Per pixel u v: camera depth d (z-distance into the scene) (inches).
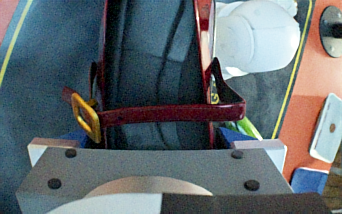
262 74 16.00
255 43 10.18
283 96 17.01
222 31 10.96
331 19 18.90
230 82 14.94
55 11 10.31
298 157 18.43
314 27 18.21
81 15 10.91
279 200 2.48
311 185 19.47
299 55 17.49
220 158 5.10
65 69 10.79
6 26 9.32
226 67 11.97
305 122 18.43
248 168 4.78
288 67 17.04
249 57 10.35
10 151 9.68
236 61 10.85
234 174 4.59
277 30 10.03
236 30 10.32
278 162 6.02
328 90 19.51
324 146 19.73
